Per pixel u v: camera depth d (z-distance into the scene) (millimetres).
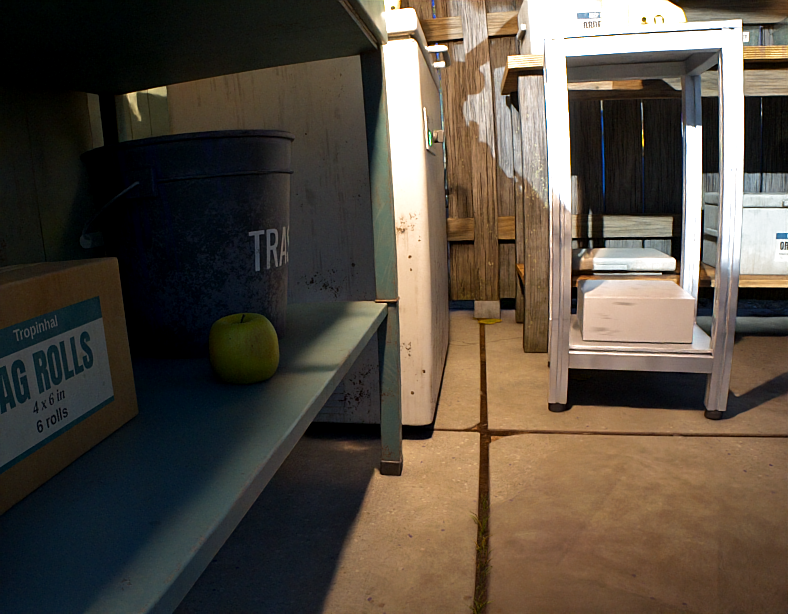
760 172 1827
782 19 1633
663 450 1056
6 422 404
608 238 2094
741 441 1039
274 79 1141
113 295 537
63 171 1091
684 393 1319
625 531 827
